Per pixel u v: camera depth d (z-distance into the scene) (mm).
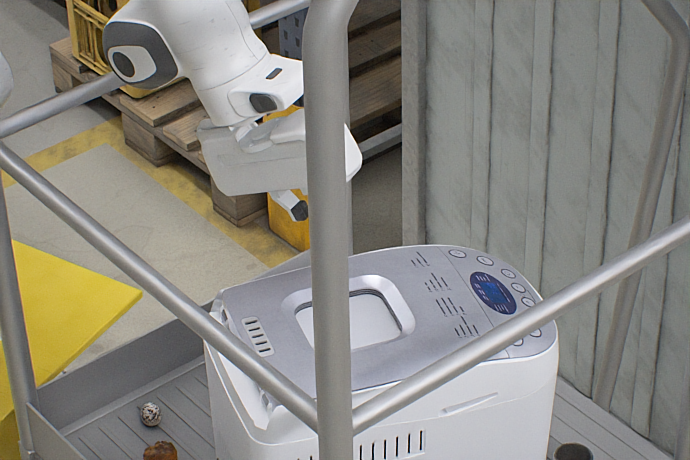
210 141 2018
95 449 2274
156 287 1781
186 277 4167
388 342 1982
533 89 3345
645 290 3320
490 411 2009
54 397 2274
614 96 3181
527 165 3465
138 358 2341
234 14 1901
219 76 1910
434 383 1668
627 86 3144
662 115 2858
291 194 2031
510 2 3306
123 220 4347
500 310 2045
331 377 1563
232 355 1702
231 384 1986
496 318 2029
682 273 3227
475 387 1981
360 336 2016
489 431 2028
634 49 3091
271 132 1946
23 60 4944
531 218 3511
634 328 3402
